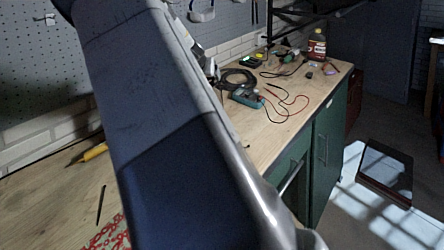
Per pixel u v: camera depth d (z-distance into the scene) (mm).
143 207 131
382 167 1665
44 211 659
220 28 1429
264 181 165
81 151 845
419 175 1671
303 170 1139
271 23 1844
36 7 765
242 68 1455
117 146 148
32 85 781
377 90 2556
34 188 724
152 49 175
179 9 1189
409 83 2417
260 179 164
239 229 121
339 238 1310
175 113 152
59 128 874
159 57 171
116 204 662
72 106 897
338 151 1454
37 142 831
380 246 1286
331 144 1328
